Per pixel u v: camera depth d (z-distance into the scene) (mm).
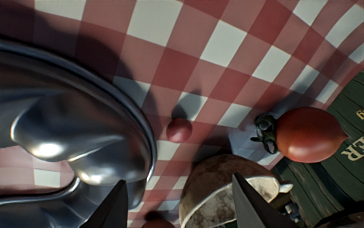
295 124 181
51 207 200
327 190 1328
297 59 175
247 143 241
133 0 112
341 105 1348
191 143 213
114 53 130
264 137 213
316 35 162
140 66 140
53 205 202
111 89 139
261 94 192
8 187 184
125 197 89
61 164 182
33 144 106
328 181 1336
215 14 130
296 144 178
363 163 1187
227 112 196
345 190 1237
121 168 142
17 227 187
